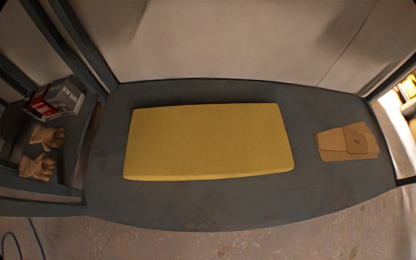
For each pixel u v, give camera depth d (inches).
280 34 16.63
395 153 24.97
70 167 16.96
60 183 15.72
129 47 18.24
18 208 5.52
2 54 10.07
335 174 17.36
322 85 25.26
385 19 9.11
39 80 19.55
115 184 16.53
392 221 17.09
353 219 19.11
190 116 18.23
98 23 13.55
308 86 26.09
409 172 21.98
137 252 17.65
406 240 13.58
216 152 16.34
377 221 17.96
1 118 19.04
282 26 15.44
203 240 19.18
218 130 17.49
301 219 15.00
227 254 18.21
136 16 14.00
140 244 18.30
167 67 22.79
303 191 16.55
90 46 14.84
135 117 18.09
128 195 16.06
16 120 18.72
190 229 14.76
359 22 11.49
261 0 12.61
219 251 18.43
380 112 31.33
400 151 25.20
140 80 25.14
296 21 14.37
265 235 19.40
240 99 22.43
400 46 11.30
